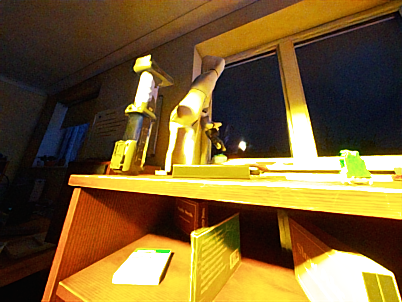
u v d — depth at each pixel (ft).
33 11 3.146
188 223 1.189
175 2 2.929
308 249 0.598
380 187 0.334
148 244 1.041
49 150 5.489
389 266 0.671
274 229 1.370
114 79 4.278
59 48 4.088
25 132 5.785
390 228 0.649
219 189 0.432
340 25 2.551
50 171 4.325
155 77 1.004
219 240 0.692
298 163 2.178
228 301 0.589
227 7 2.933
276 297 0.613
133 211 1.097
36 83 5.764
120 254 0.909
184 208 1.292
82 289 0.635
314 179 0.661
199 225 1.091
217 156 2.198
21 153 5.644
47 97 6.485
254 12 2.671
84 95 5.314
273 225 1.511
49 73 5.153
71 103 5.761
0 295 2.250
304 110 2.355
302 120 2.325
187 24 3.307
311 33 2.705
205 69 2.062
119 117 3.510
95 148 3.567
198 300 0.524
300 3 2.336
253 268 0.798
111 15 3.197
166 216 1.468
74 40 3.828
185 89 2.862
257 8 2.667
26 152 5.669
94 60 4.507
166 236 1.176
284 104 2.607
